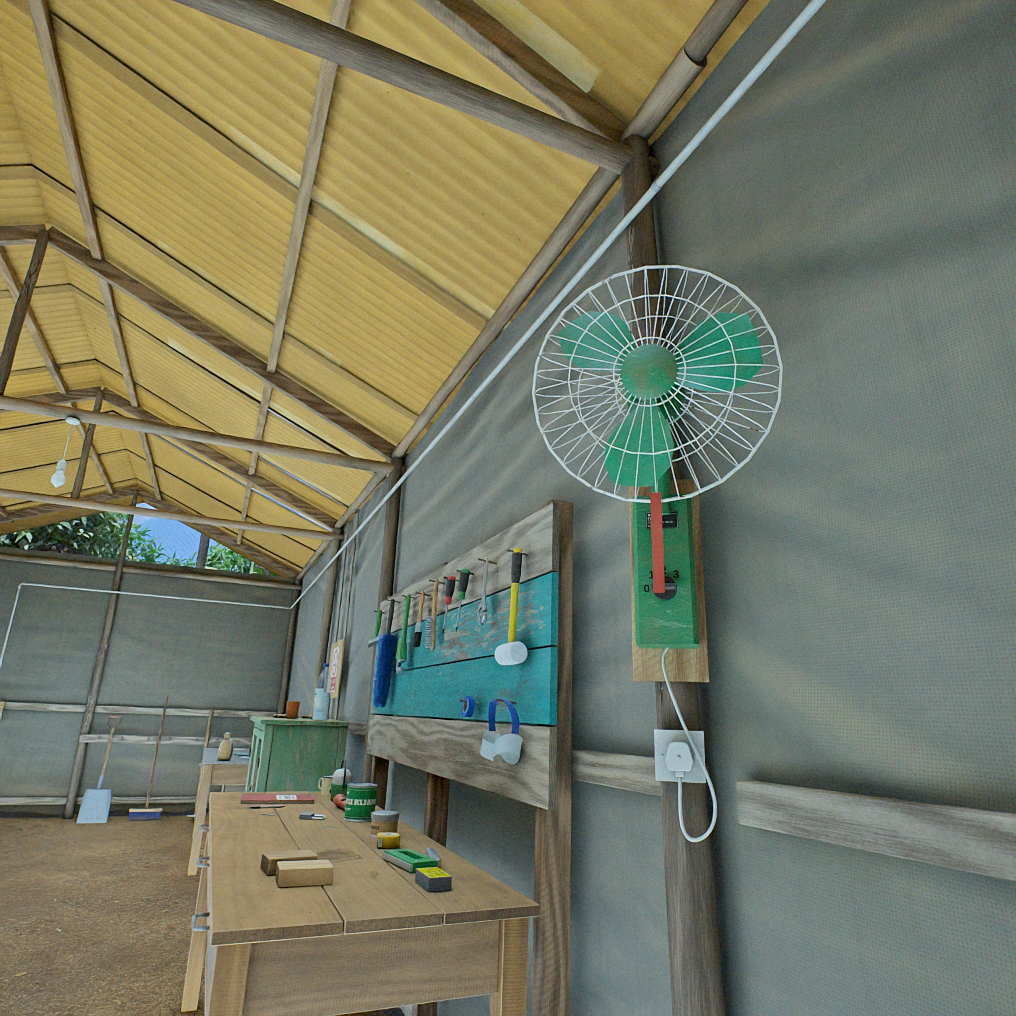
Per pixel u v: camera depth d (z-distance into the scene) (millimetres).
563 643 1710
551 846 1556
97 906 4013
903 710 919
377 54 1470
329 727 3624
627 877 1423
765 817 1059
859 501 1036
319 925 1237
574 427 1990
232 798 2829
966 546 874
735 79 1494
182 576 7961
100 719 7297
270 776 3443
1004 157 899
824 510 1094
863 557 1011
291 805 2699
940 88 1003
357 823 2336
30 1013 2604
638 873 1391
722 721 1227
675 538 1222
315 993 1244
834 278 1153
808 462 1135
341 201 2552
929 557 914
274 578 8450
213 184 2770
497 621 1978
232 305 3513
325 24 1428
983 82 941
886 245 1053
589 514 1832
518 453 2400
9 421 5567
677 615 1180
